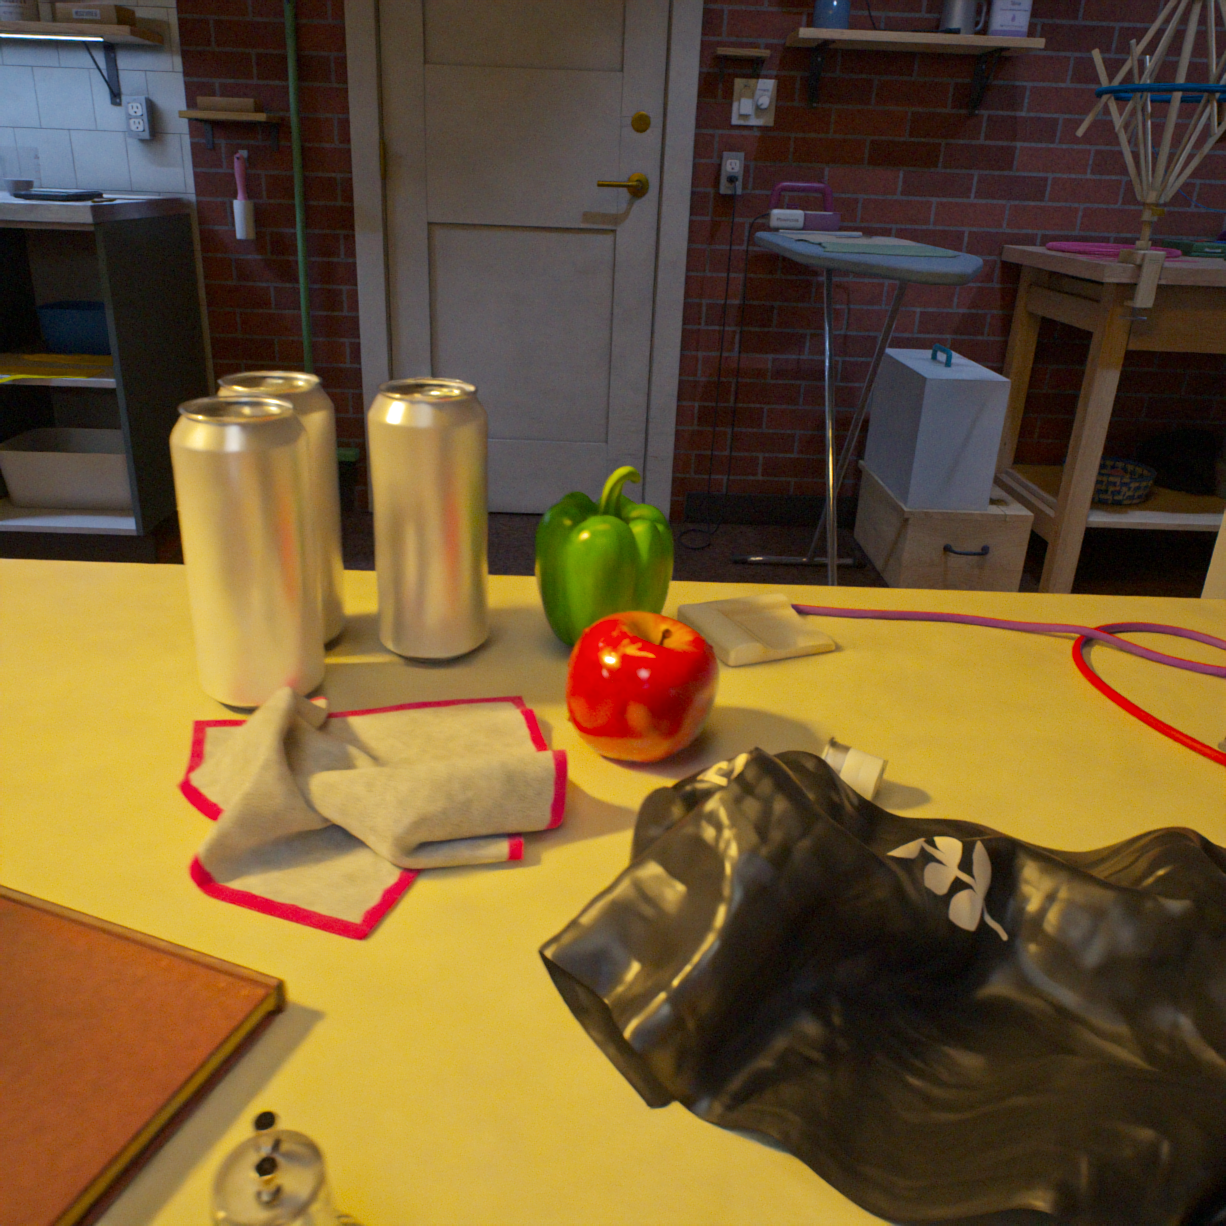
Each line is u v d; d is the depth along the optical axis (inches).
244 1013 13.37
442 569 23.06
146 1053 12.71
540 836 18.13
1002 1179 11.10
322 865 17.03
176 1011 13.35
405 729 21.22
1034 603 29.19
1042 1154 11.11
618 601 23.47
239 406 21.13
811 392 123.68
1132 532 130.61
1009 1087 12.72
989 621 27.38
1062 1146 11.11
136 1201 11.52
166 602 26.95
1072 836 18.73
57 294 118.34
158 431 108.86
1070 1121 11.43
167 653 24.21
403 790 17.05
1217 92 84.49
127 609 26.45
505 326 121.06
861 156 113.85
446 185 114.83
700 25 108.42
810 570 115.25
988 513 105.22
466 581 23.50
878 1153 12.33
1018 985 14.80
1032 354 119.28
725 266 118.17
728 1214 11.66
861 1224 11.60
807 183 109.90
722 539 123.94
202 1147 12.19
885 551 113.29
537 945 15.58
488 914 16.19
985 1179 11.26
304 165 113.88
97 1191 11.39
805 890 13.27
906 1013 14.27
